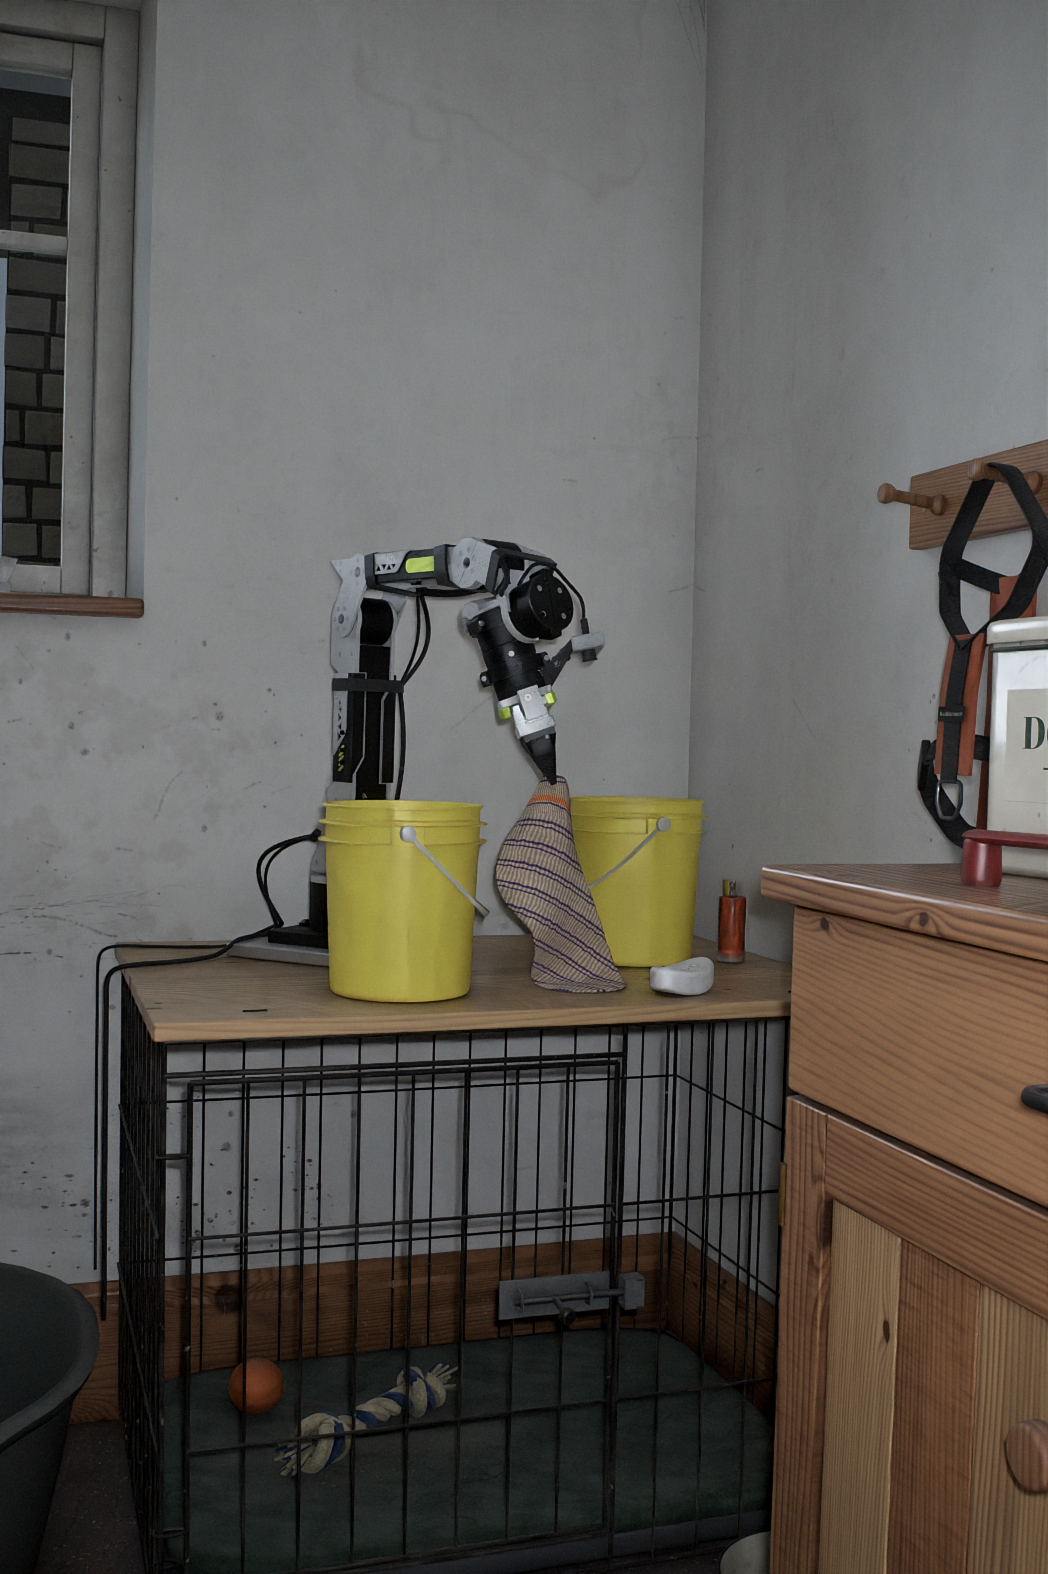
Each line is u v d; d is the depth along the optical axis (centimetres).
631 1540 160.1
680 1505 163.5
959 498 154.0
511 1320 153.6
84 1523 169.0
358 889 153.1
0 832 189.5
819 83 185.3
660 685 217.8
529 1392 191.6
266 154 196.6
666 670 218.0
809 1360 101.8
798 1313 103.4
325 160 199.2
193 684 196.5
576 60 209.9
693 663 218.6
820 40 185.1
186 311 194.2
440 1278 208.9
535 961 165.2
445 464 206.2
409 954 152.8
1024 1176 80.5
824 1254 100.8
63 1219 193.8
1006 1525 82.4
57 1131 193.2
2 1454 140.0
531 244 208.9
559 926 164.7
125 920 194.9
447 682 207.6
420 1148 209.0
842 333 179.9
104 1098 172.9
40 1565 159.7
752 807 200.7
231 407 196.6
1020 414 147.6
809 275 187.5
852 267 177.8
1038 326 145.0
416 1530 155.8
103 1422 194.5
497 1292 211.4
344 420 201.5
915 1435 90.9
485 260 206.8
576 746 214.0
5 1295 178.3
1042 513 136.6
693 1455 174.2
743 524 204.0
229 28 194.4
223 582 197.2
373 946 152.9
